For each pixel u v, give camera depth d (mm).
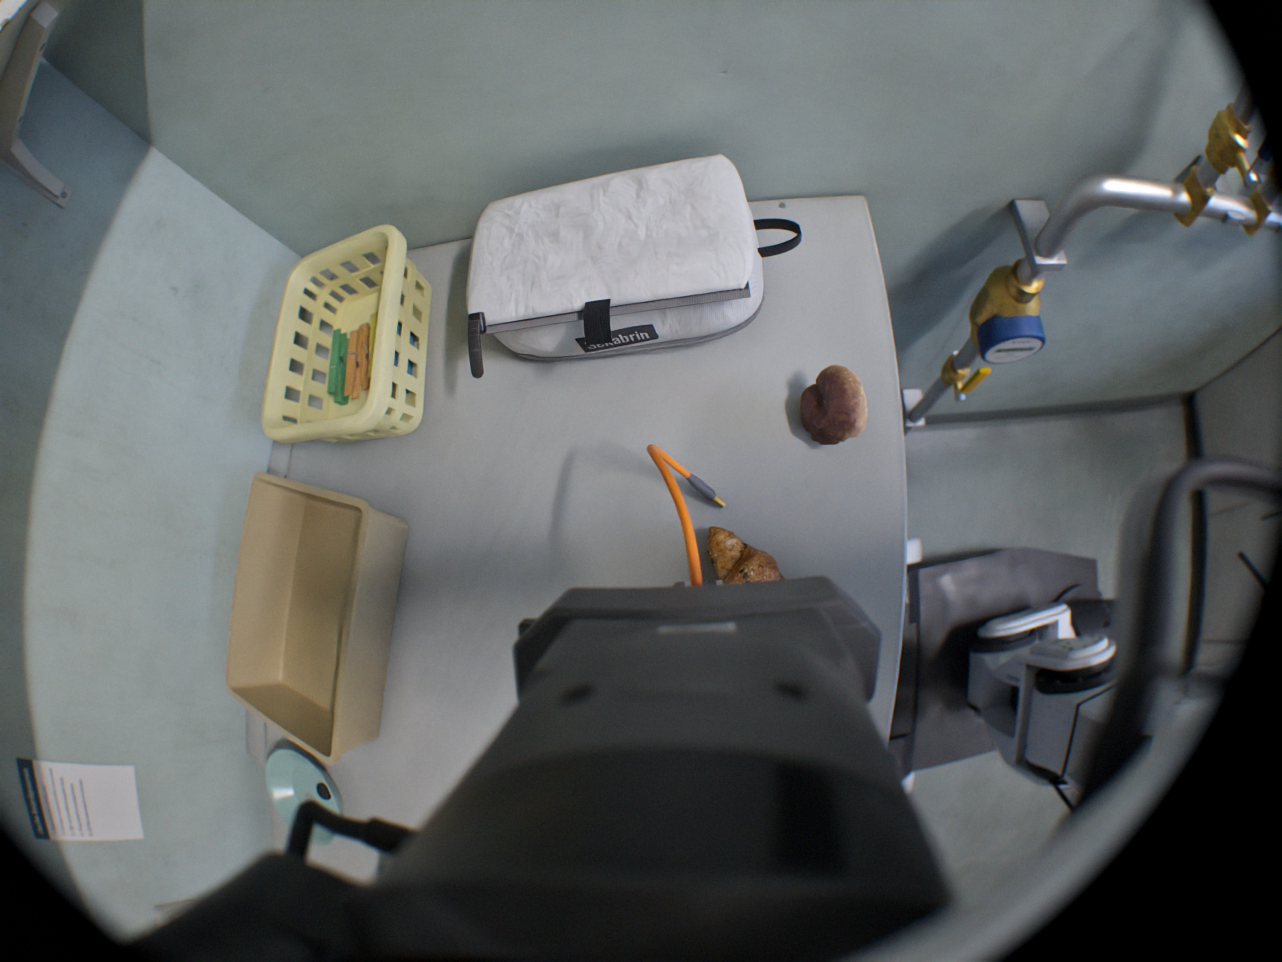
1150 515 697
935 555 963
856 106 319
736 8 265
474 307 396
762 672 72
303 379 497
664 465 269
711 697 64
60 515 292
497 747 68
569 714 68
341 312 564
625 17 285
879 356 356
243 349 523
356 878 324
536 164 433
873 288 374
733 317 372
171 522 412
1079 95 223
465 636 394
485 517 427
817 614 129
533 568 396
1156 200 207
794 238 357
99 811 207
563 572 387
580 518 398
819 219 412
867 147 355
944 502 996
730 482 367
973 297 529
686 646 84
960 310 565
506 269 394
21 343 268
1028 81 237
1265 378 329
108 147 339
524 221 404
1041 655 405
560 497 410
